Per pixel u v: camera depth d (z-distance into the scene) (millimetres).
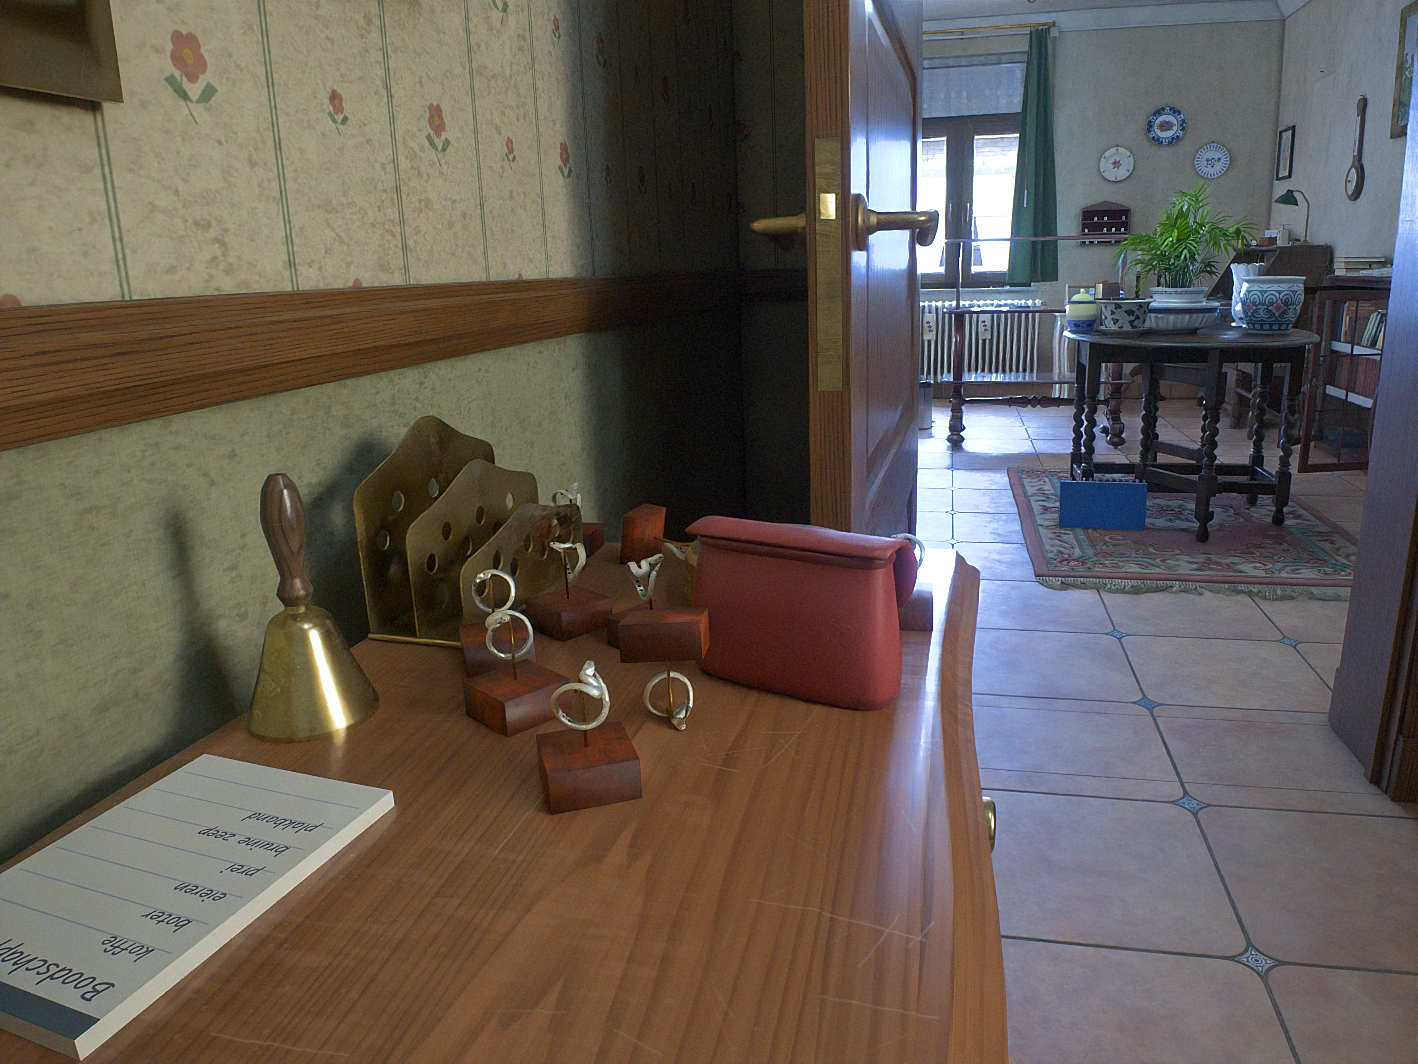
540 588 650
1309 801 1788
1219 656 2469
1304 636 2571
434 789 409
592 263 1073
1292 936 1429
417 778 419
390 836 375
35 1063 262
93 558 445
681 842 365
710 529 499
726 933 313
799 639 471
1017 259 6778
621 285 1145
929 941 305
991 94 6948
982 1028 284
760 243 1800
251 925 323
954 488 4439
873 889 333
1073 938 1458
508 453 881
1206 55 6369
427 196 729
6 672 402
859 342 919
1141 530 3587
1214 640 2574
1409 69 4431
